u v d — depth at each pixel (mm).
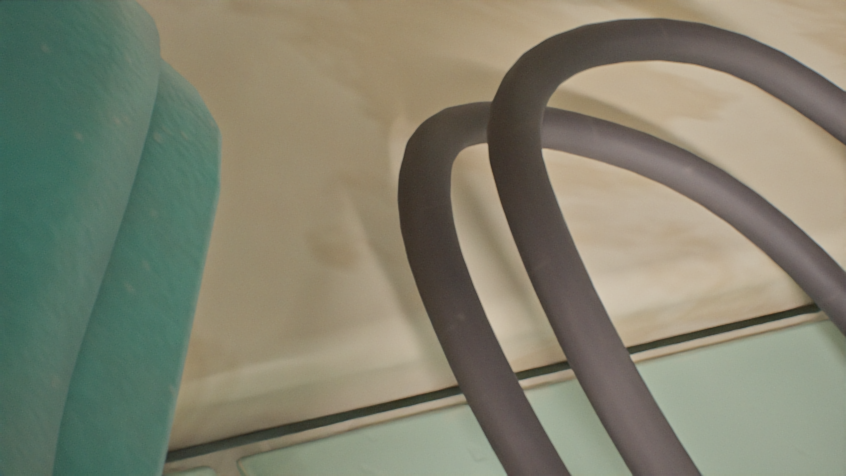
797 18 354
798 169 331
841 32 356
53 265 52
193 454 287
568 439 301
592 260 305
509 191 256
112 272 54
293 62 308
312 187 295
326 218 292
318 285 285
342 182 297
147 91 59
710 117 332
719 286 315
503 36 327
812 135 337
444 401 299
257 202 290
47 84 55
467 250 298
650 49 287
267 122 300
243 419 281
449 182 273
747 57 293
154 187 58
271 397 279
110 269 54
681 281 310
